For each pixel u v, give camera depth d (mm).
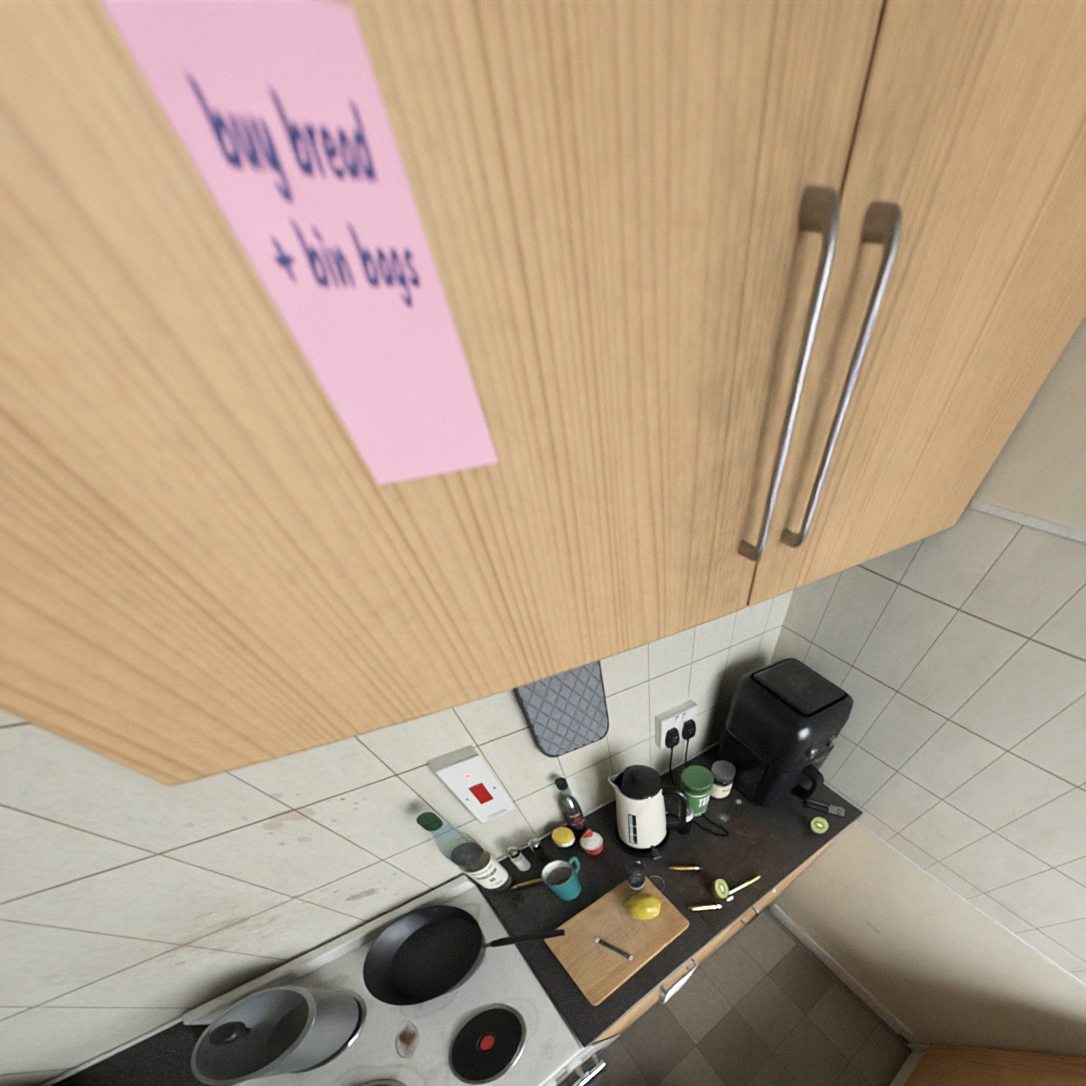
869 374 295
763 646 886
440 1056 607
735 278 204
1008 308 346
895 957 1270
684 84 159
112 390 128
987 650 622
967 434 431
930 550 609
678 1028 1476
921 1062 1343
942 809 829
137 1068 565
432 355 158
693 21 153
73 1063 553
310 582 177
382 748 481
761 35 165
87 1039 538
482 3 128
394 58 124
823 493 345
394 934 670
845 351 270
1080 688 571
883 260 229
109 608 153
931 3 193
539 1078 601
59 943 435
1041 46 235
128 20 105
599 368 191
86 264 117
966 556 583
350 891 616
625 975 674
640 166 163
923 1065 1322
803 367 233
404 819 578
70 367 123
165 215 118
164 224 119
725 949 1679
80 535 140
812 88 183
